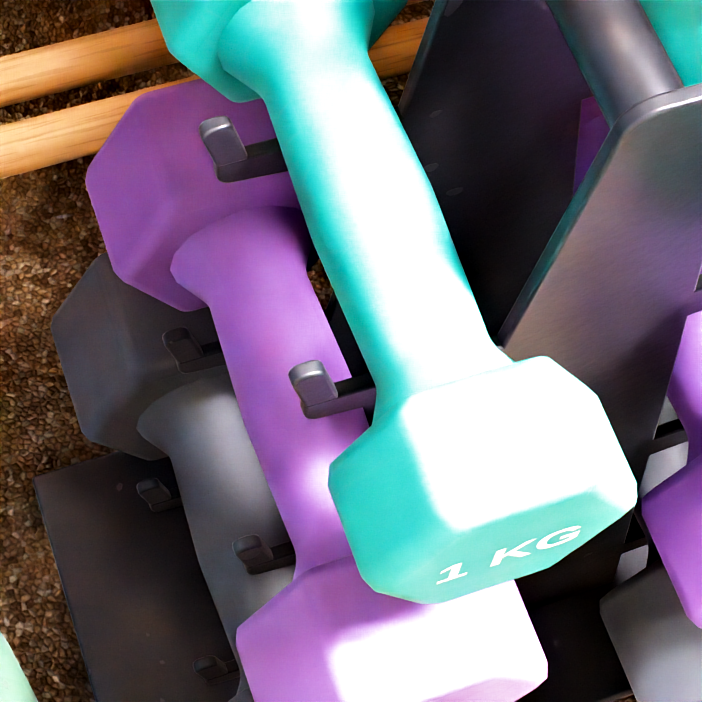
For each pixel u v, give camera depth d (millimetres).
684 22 361
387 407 320
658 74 294
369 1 366
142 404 522
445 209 425
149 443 552
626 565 596
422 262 330
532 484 295
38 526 601
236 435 522
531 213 445
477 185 419
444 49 357
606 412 415
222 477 514
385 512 305
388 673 369
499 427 299
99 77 586
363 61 356
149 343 510
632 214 313
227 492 511
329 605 375
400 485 302
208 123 355
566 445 299
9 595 589
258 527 506
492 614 381
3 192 664
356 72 351
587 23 301
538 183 430
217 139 358
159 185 426
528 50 369
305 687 378
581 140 458
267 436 419
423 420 299
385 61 575
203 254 437
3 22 702
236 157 367
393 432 303
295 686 382
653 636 499
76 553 587
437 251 333
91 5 708
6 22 702
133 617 577
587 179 298
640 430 439
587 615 587
